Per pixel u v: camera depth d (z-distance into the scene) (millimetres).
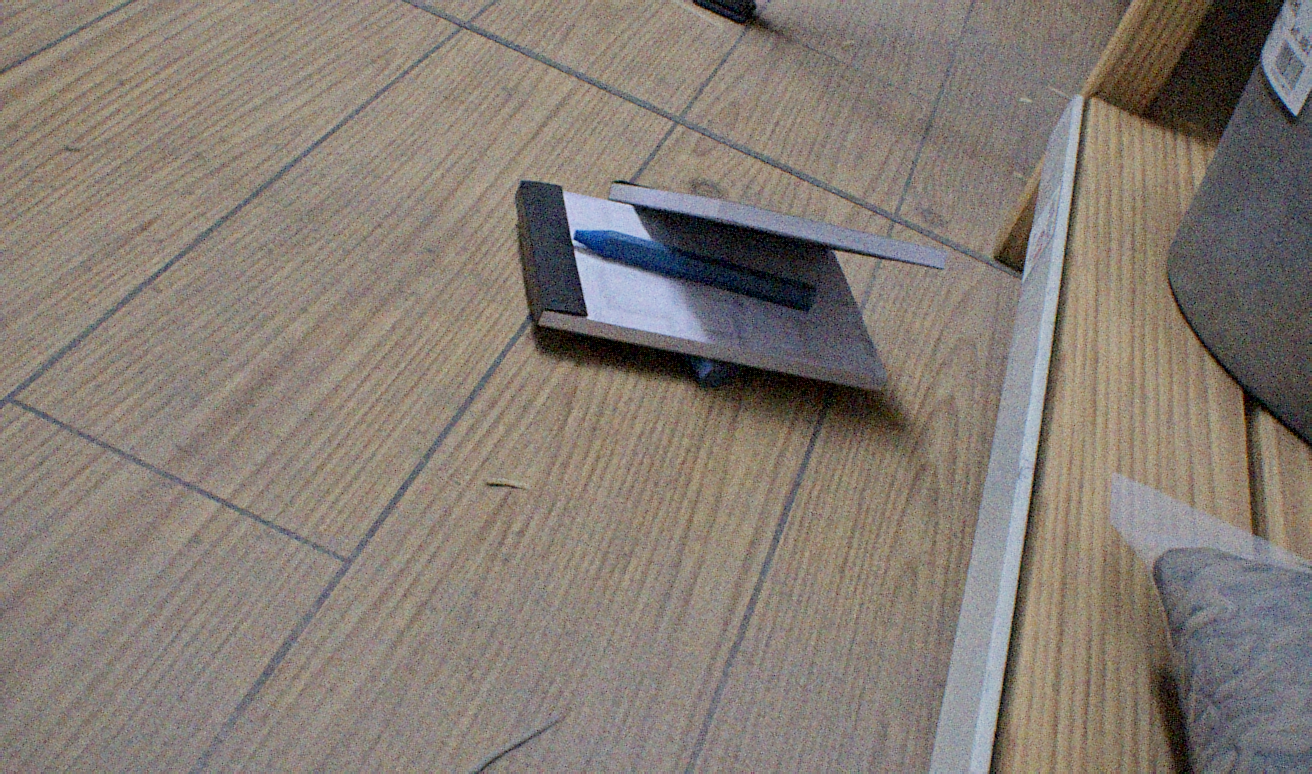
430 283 741
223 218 726
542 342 735
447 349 706
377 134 832
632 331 731
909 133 1072
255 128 796
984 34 1289
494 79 927
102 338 633
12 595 518
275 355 662
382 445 641
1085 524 546
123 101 775
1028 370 636
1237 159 678
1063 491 558
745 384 764
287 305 691
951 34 1261
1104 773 448
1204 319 687
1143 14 865
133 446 592
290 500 598
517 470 657
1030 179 957
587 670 581
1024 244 953
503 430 674
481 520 626
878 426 775
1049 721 458
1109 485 571
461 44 948
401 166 815
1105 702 473
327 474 616
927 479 753
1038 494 558
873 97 1100
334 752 514
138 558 550
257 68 844
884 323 856
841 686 620
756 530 679
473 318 731
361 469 625
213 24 866
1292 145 637
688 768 560
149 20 847
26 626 510
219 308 674
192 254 697
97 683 502
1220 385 665
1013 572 513
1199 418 635
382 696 539
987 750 442
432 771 521
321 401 649
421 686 548
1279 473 623
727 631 623
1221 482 601
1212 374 671
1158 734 470
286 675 532
